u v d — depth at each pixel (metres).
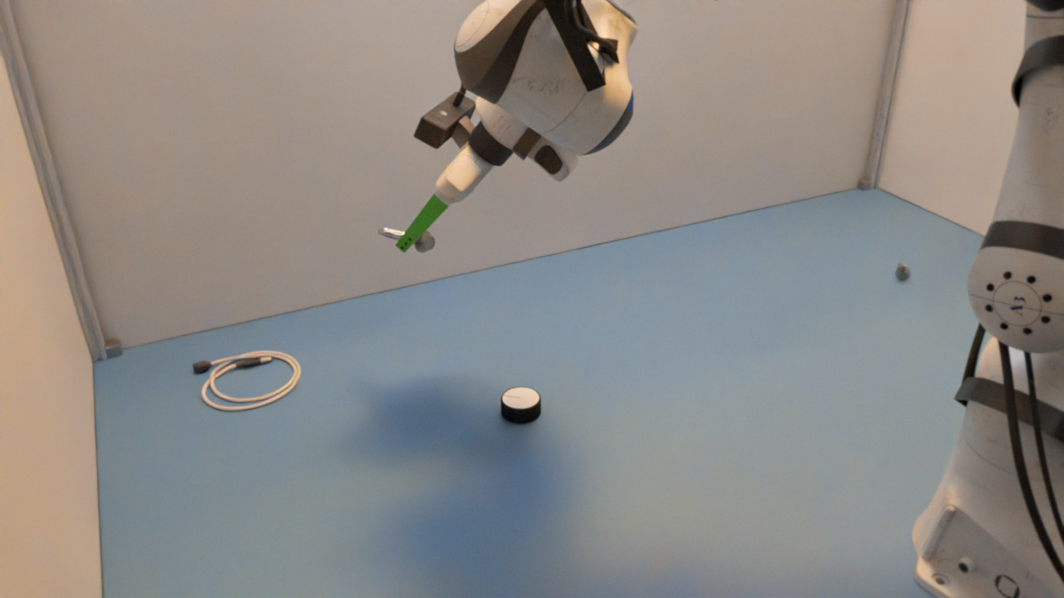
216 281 1.241
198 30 1.086
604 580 0.838
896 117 1.634
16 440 0.624
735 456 0.998
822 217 1.591
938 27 1.504
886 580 0.830
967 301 1.308
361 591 0.830
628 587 0.829
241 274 1.252
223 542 0.889
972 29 1.443
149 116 1.106
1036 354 0.735
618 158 1.443
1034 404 0.679
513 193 1.387
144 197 1.147
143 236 1.169
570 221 1.458
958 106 1.502
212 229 1.205
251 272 1.257
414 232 1.003
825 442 1.017
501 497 0.944
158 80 1.092
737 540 0.881
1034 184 0.642
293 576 0.847
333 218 1.275
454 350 1.209
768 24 1.454
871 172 1.695
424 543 0.885
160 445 1.031
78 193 1.110
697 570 0.847
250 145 1.177
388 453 1.013
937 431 1.031
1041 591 0.742
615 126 0.817
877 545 0.871
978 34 1.435
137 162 1.124
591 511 0.922
